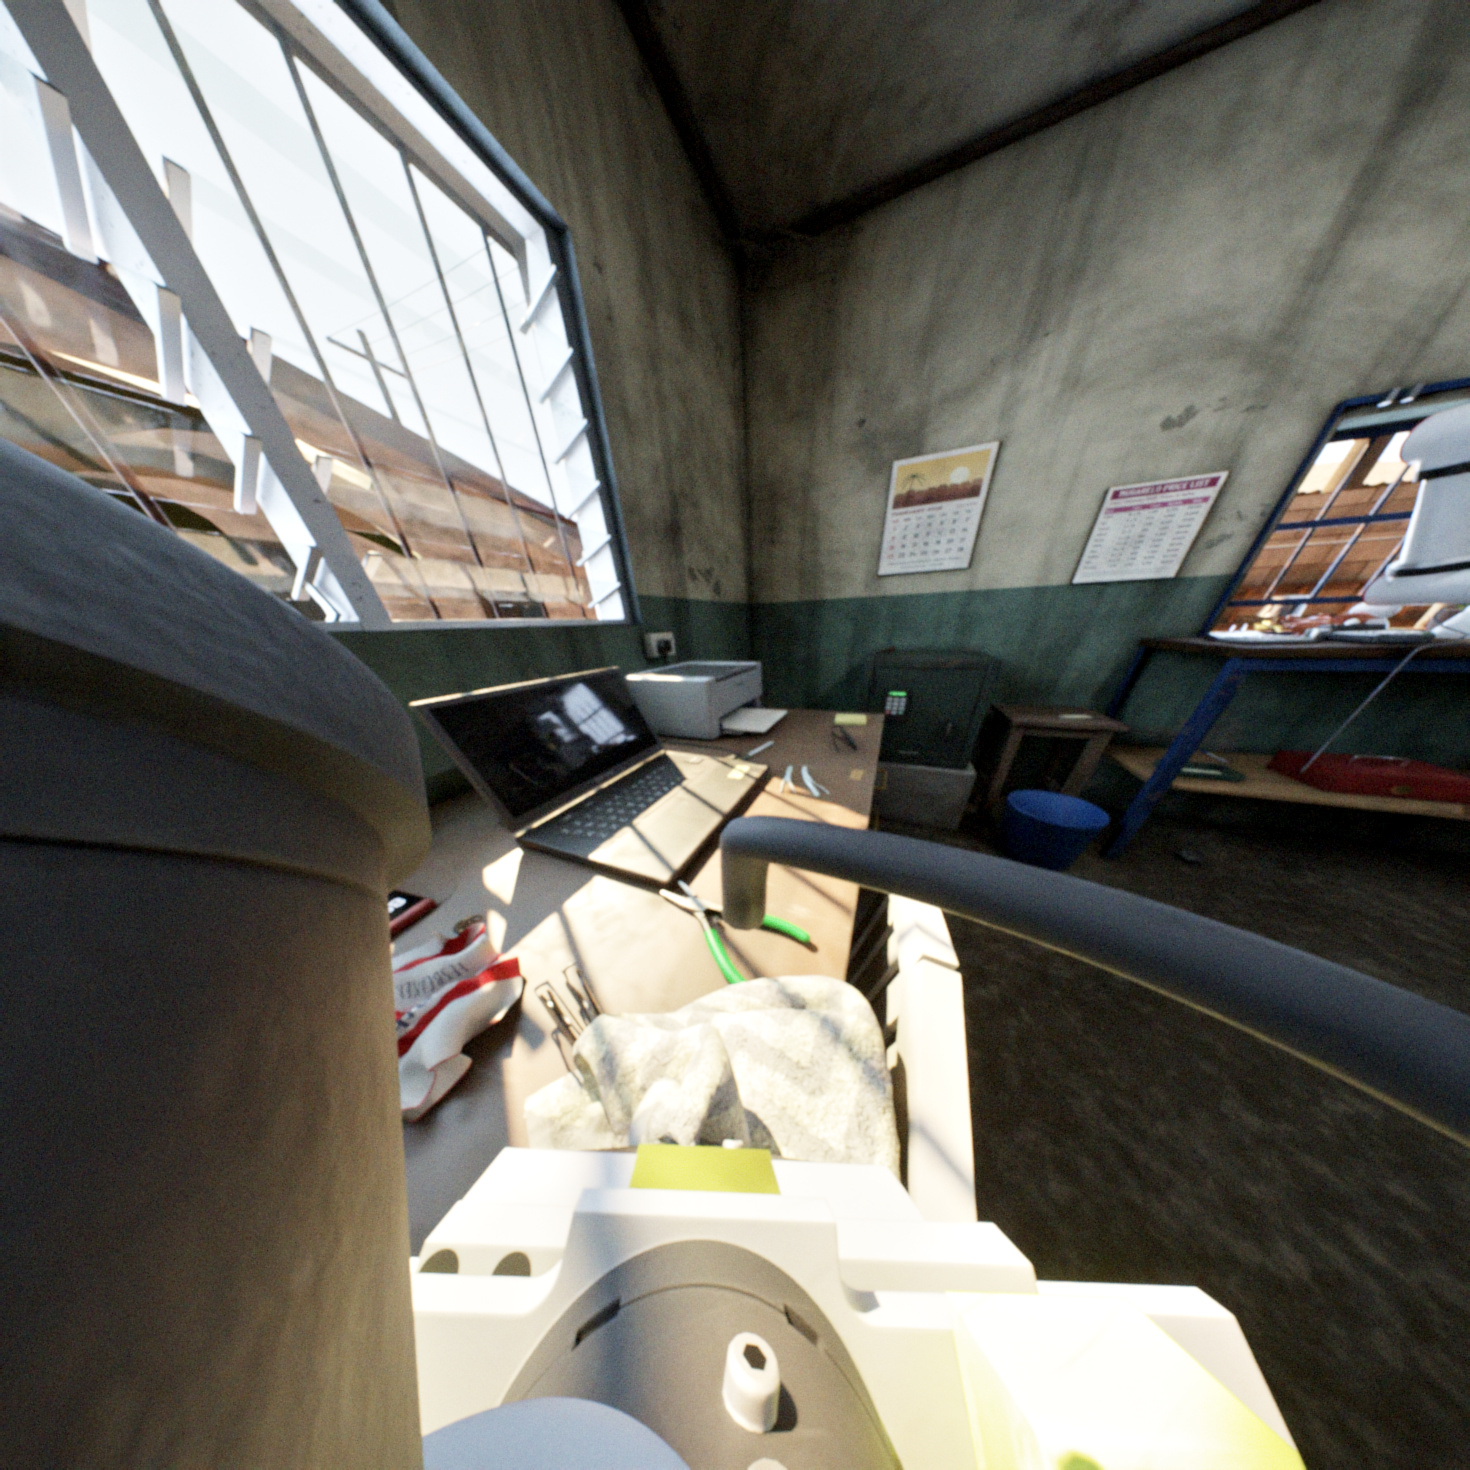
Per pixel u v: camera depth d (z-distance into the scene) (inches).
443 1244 2.36
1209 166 32.05
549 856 16.51
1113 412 40.68
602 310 29.14
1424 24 26.59
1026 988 32.69
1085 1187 21.31
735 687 34.11
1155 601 46.81
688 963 11.02
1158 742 54.01
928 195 38.38
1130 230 34.97
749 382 51.83
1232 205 32.49
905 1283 2.38
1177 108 31.37
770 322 47.91
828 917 12.51
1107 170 33.94
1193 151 32.00
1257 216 32.30
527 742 18.50
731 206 39.99
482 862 16.27
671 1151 2.87
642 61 28.87
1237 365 36.29
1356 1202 20.40
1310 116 29.52
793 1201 2.44
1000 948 36.68
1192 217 33.47
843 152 35.75
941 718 50.29
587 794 22.53
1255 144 30.86
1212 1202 20.60
